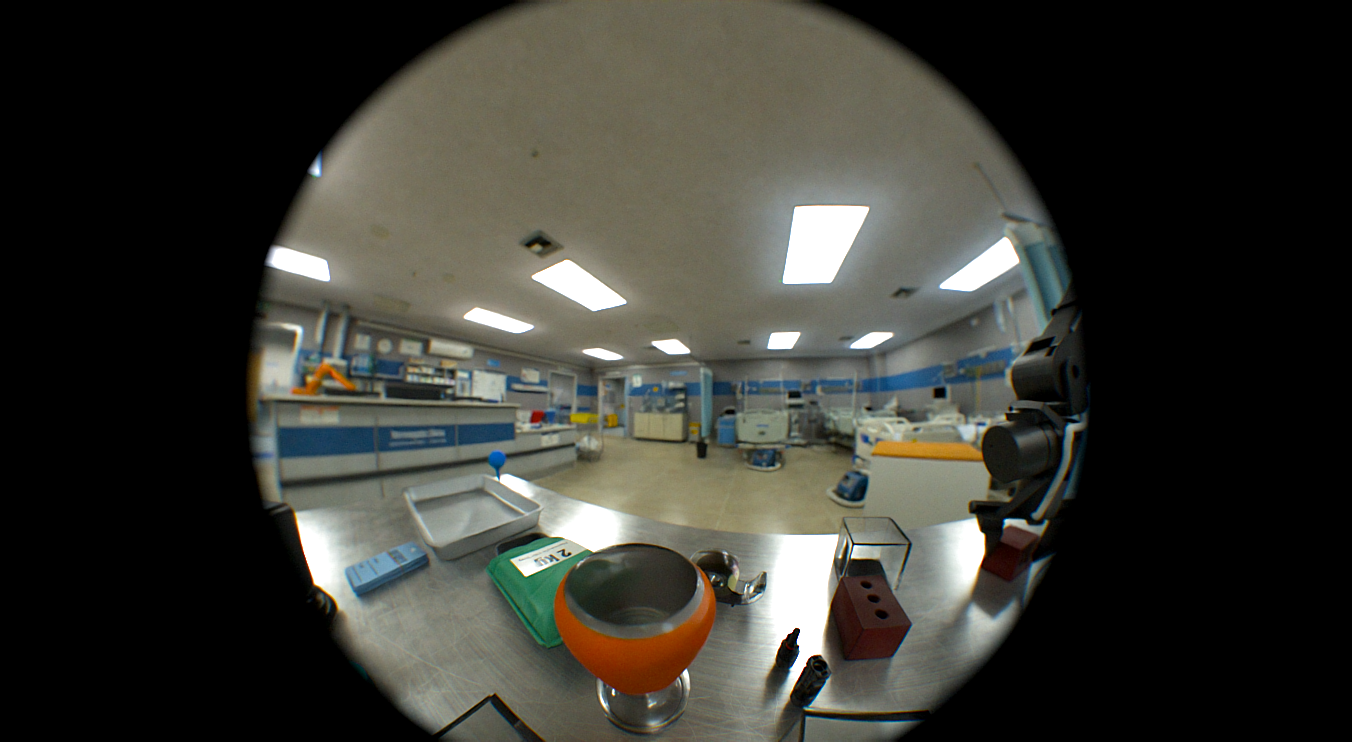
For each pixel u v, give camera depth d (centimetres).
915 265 141.7
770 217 138.6
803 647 11.8
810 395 571.1
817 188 100.8
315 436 55.9
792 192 109.8
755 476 320.8
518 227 139.4
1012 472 7.1
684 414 667.4
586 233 162.5
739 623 16.6
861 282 201.6
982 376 159.1
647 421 679.1
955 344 210.2
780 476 309.3
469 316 297.2
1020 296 81.8
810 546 28.9
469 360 405.0
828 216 122.3
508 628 13.0
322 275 80.6
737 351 609.4
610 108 61.3
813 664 7.6
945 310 201.5
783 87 44.6
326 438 63.9
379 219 73.5
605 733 5.4
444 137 48.4
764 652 12.3
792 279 225.7
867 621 9.6
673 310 344.3
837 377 544.0
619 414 1104.8
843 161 74.8
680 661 6.0
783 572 24.1
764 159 88.9
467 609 13.4
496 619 13.6
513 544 26.7
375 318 207.1
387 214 74.0
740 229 157.9
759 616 17.1
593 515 43.7
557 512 42.9
